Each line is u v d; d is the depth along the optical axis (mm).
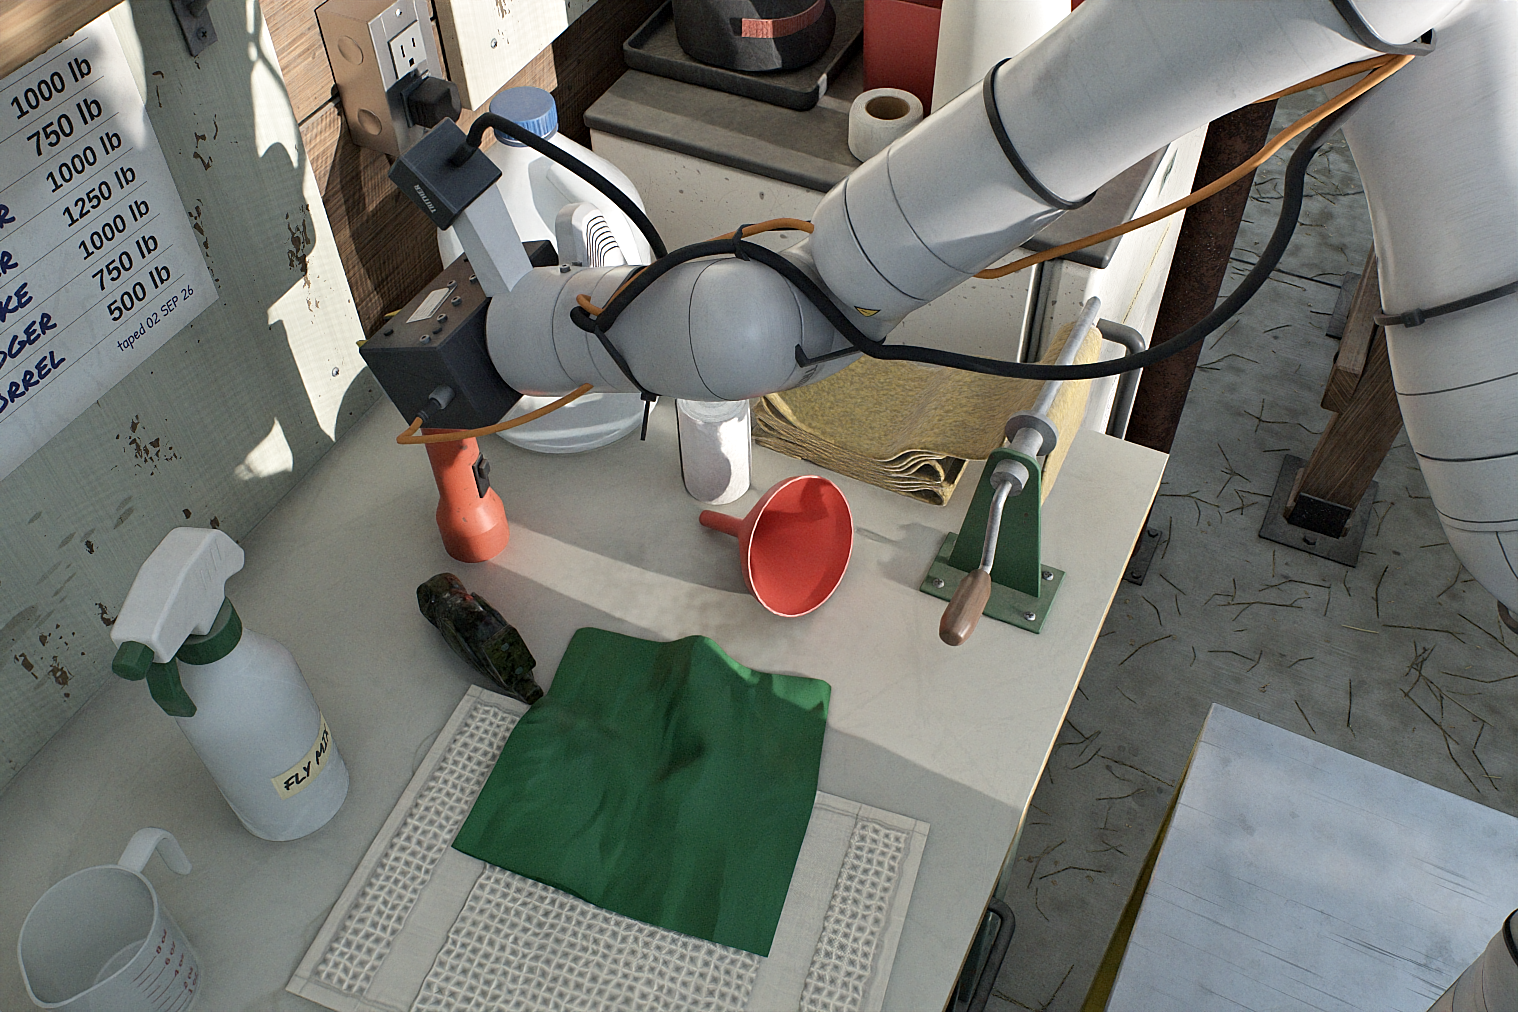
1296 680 1977
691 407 964
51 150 746
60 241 771
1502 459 492
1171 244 1504
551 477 1044
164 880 828
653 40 1253
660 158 1184
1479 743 1903
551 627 949
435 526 1013
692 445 977
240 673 741
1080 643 932
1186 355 1791
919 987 776
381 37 919
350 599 969
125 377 850
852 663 924
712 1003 769
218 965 792
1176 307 1735
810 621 949
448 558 992
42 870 834
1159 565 2123
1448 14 496
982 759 873
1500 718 1929
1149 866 1080
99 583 888
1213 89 484
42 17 482
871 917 801
